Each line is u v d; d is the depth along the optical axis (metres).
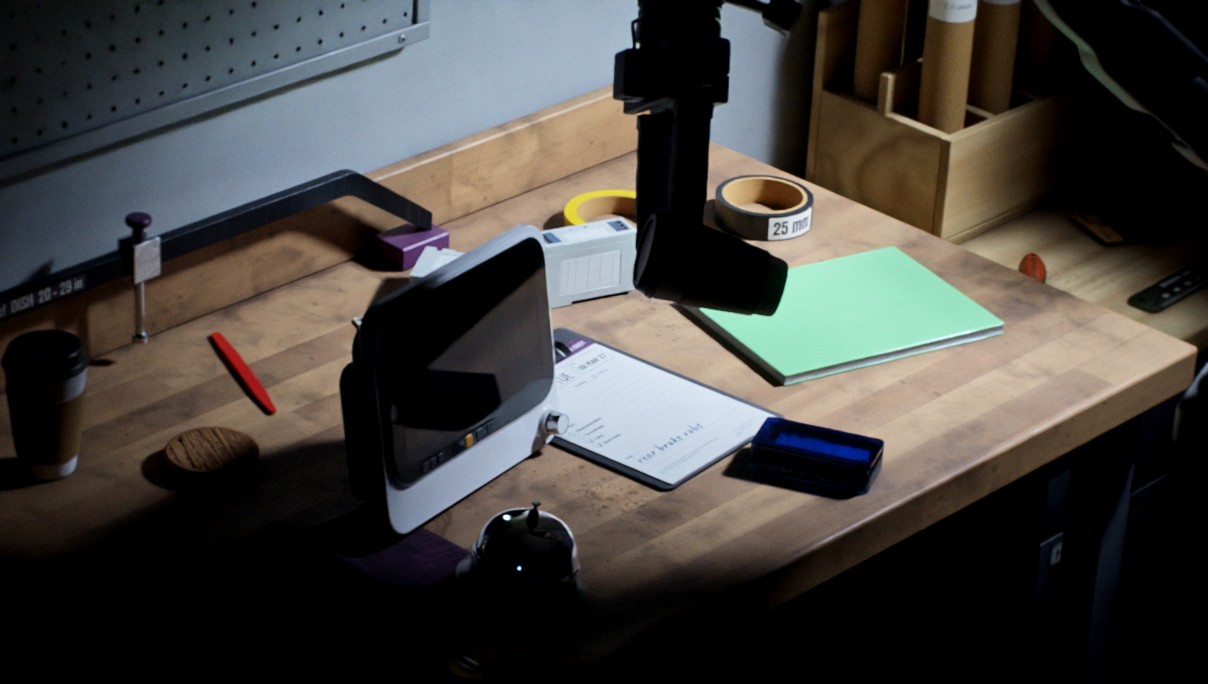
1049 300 3.026
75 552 2.557
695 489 2.691
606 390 2.823
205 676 2.416
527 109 3.162
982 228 3.426
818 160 3.462
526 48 3.131
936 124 3.367
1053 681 3.104
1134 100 2.571
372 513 2.626
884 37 3.387
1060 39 3.567
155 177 2.842
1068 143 3.490
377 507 2.567
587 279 2.964
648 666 2.511
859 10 3.431
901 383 2.870
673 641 2.524
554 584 2.491
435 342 2.579
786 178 3.169
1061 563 3.054
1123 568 3.342
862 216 3.163
